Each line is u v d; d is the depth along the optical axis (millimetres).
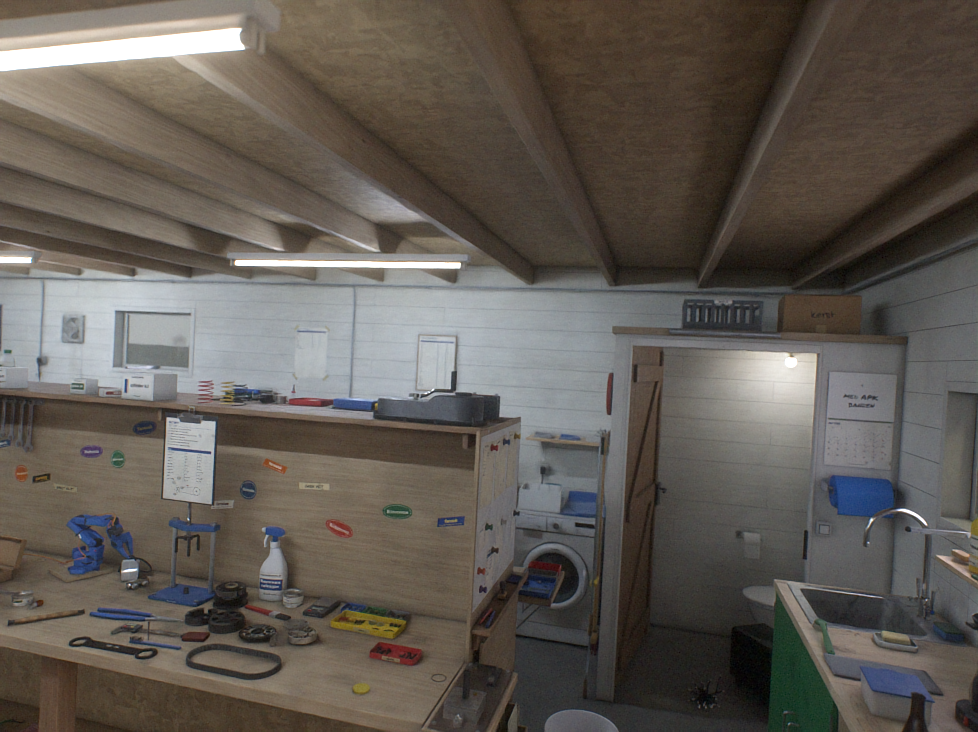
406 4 1283
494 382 4791
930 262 2845
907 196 2289
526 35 1381
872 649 2192
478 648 2057
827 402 3158
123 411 2624
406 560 2298
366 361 5065
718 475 4376
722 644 4237
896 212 2390
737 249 3671
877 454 3099
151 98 1850
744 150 2026
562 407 4657
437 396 2087
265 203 2512
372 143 2051
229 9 1024
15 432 2775
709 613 4393
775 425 4282
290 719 2422
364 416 2202
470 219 3120
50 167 2269
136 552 2608
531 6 1267
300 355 5218
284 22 1379
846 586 3140
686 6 1239
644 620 4154
